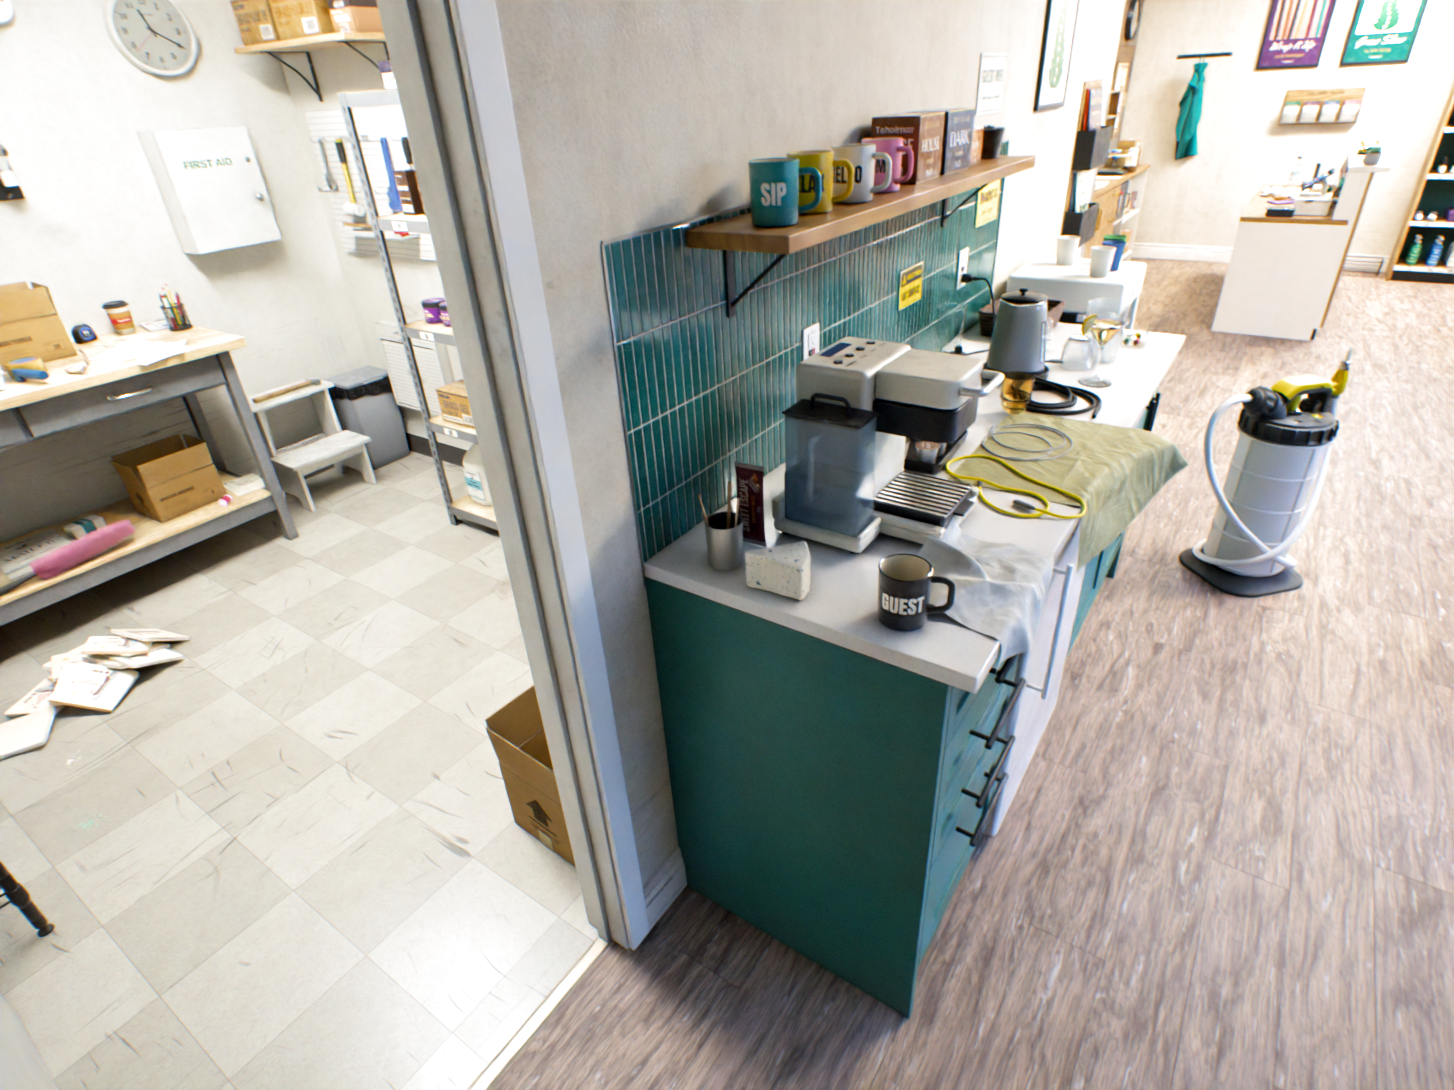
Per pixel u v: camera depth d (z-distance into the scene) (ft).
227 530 11.751
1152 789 6.716
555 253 3.523
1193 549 9.646
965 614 4.009
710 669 4.728
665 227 4.074
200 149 10.448
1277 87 21.454
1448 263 20.369
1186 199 23.725
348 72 10.691
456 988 5.507
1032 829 6.421
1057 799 6.672
